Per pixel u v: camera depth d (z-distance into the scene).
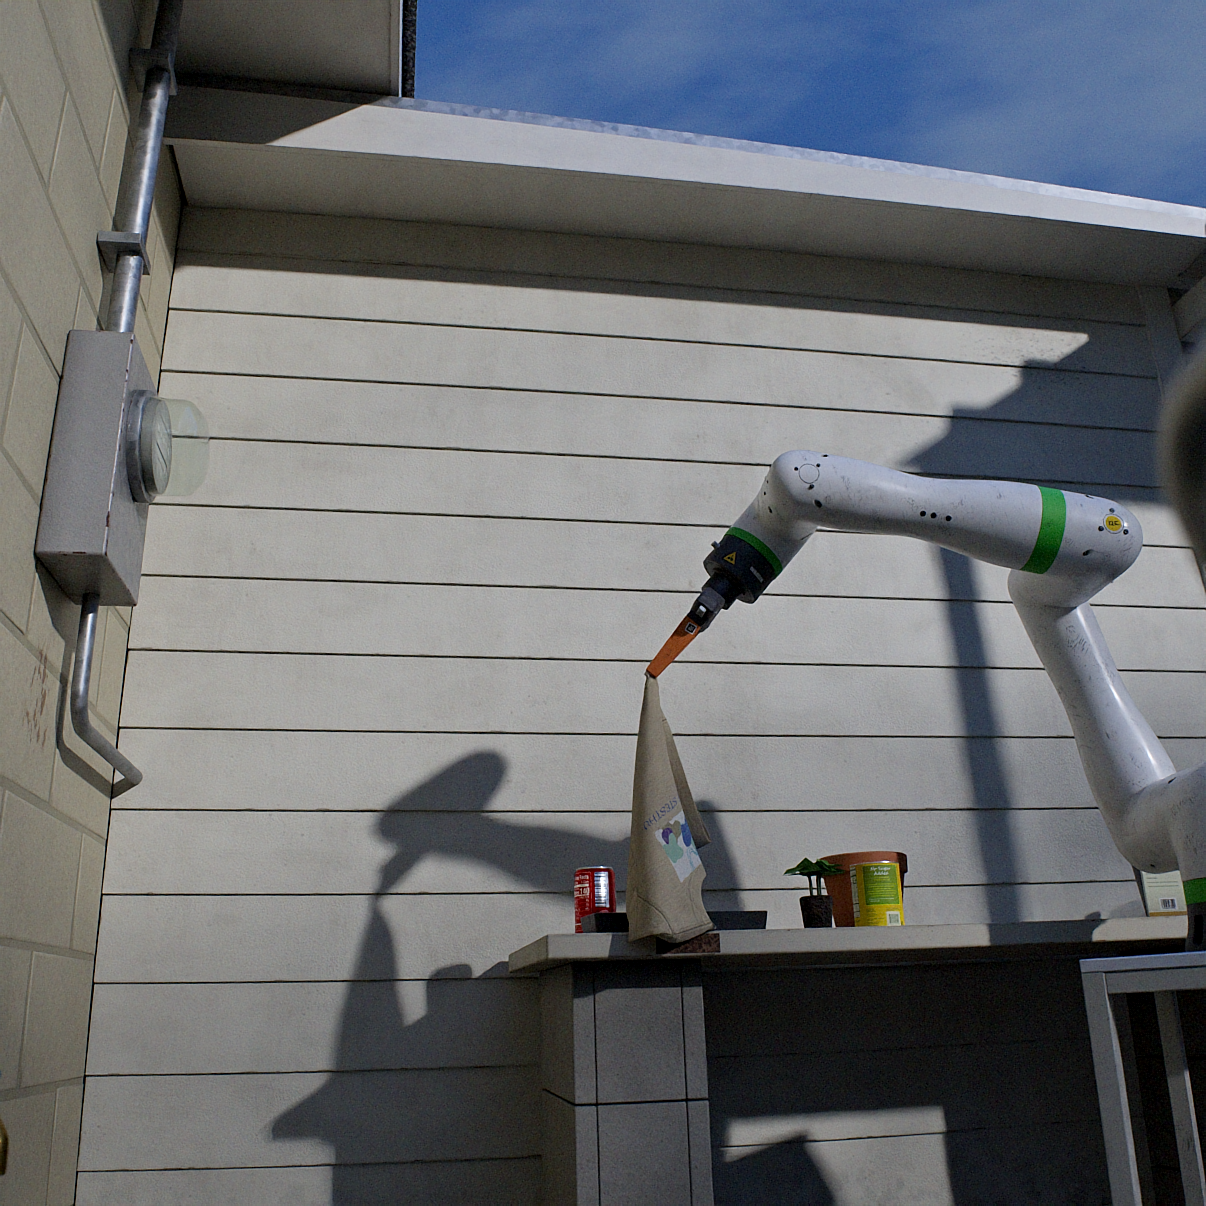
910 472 2.550
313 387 2.379
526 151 2.356
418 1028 1.991
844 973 2.151
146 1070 1.892
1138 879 1.947
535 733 2.210
